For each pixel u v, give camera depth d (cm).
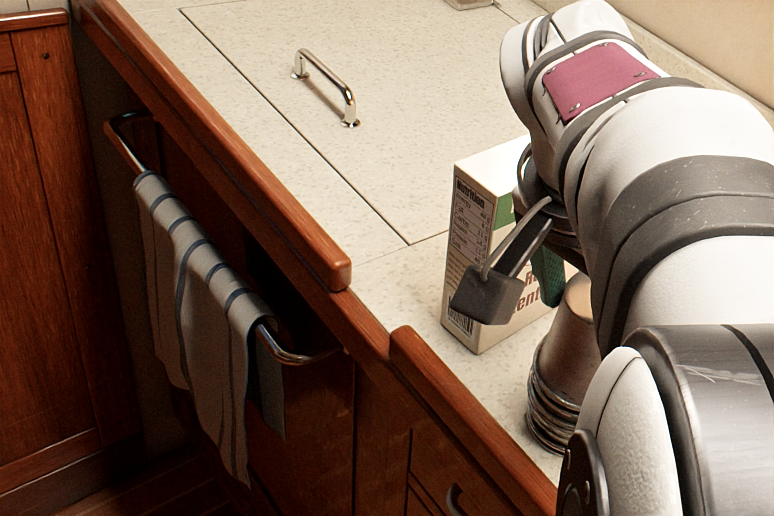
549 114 27.5
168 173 104.3
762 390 11.1
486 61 104.1
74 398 121.9
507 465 53.8
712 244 15.3
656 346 12.0
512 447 54.8
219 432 94.4
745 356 11.7
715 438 10.2
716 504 9.6
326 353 76.3
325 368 84.8
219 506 135.4
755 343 12.2
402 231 74.4
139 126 106.0
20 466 120.5
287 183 76.1
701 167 17.0
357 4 108.6
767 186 16.9
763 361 11.7
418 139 86.7
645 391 11.1
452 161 84.9
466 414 56.2
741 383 11.1
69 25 96.4
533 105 32.4
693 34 105.0
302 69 90.5
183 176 100.3
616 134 18.7
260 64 91.4
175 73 80.7
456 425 56.9
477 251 60.0
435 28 108.2
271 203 69.6
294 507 105.8
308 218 68.3
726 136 18.4
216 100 84.0
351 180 78.6
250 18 99.1
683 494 10.2
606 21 37.5
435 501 74.1
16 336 110.7
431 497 74.3
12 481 120.7
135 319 123.5
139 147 108.6
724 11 100.6
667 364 11.4
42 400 118.2
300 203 69.9
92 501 131.3
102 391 124.2
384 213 75.8
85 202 108.0
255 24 98.2
